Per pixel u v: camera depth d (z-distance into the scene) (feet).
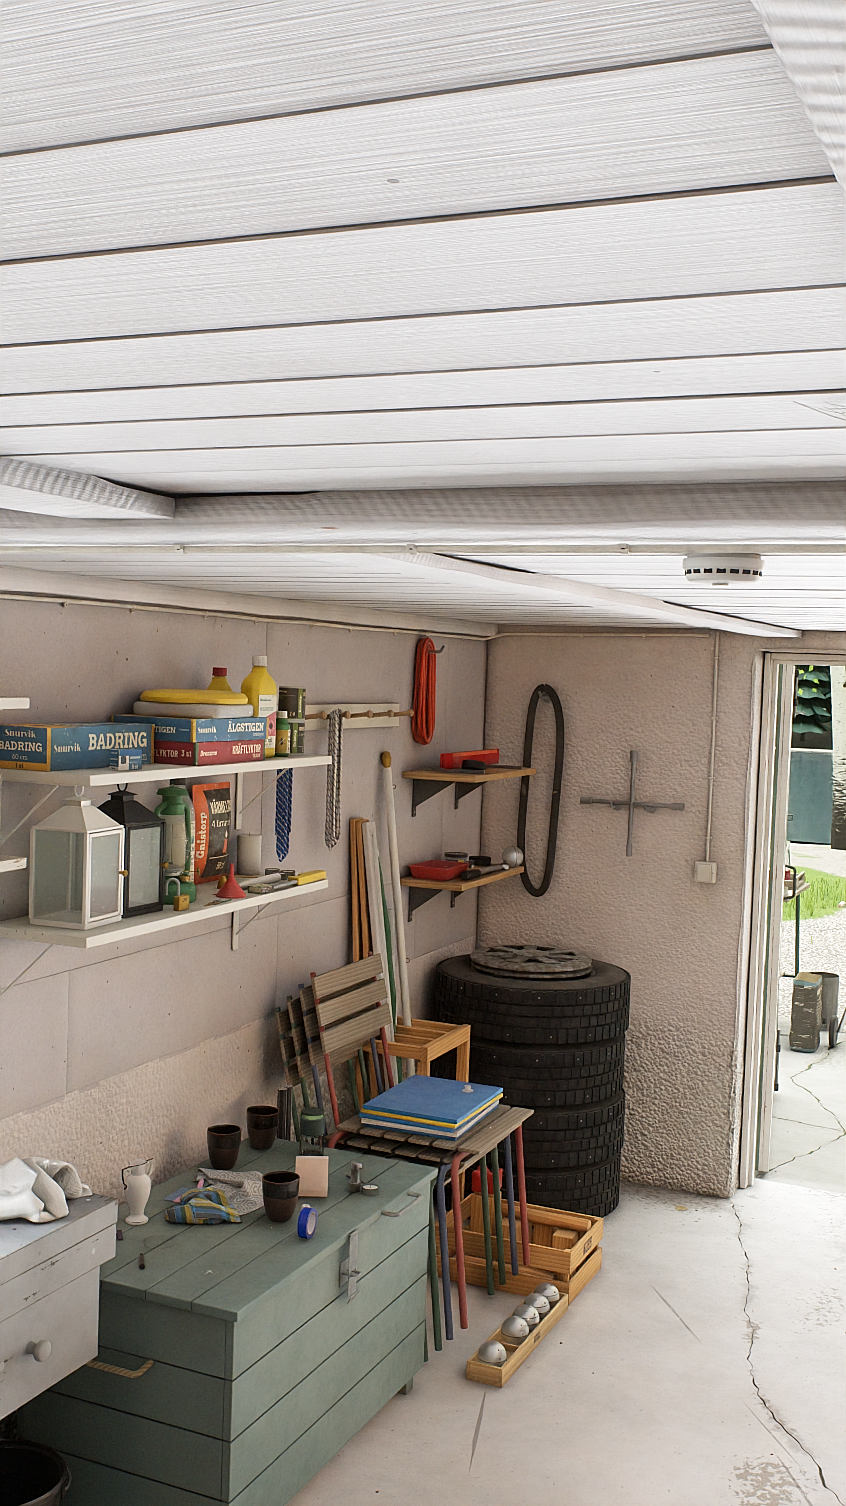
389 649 14.907
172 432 3.674
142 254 2.066
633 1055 16.781
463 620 16.275
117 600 10.729
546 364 2.718
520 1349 12.240
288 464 4.164
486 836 17.418
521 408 3.162
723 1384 12.078
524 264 2.052
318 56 1.376
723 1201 16.319
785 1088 20.946
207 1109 12.262
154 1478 9.361
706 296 2.191
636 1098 16.788
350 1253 10.347
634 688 16.608
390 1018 13.789
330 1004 12.812
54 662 10.120
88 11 1.298
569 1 1.246
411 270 2.104
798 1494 10.479
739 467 3.950
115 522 5.117
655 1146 16.706
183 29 1.328
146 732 10.353
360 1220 10.587
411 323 2.432
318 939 13.860
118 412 3.411
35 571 9.699
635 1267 14.404
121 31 1.337
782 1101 20.291
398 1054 14.052
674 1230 15.412
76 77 1.445
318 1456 10.222
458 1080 14.877
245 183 1.756
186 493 5.004
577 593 8.912
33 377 3.019
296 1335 9.826
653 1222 15.618
